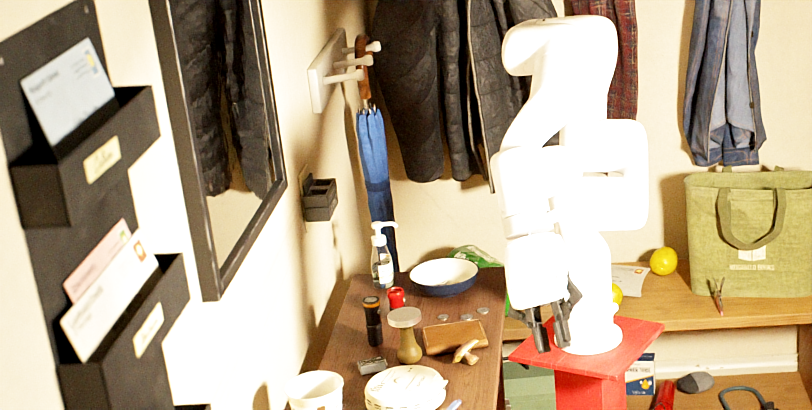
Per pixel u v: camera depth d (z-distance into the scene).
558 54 2.051
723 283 3.094
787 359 3.601
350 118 2.839
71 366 1.210
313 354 2.340
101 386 1.220
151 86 1.388
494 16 3.075
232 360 1.810
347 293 2.463
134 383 1.292
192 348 1.631
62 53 1.260
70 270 1.253
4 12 1.141
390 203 2.819
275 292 2.079
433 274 2.494
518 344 3.541
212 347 1.718
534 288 1.869
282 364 2.102
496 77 3.092
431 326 2.275
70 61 1.267
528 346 2.268
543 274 1.862
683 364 3.586
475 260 3.150
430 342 2.216
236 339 1.836
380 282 2.463
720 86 3.111
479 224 3.396
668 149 3.350
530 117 2.033
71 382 1.216
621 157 2.171
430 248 3.413
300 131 2.324
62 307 1.230
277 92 2.161
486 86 3.067
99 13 1.369
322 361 2.198
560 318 1.862
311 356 2.323
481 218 3.389
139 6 1.496
